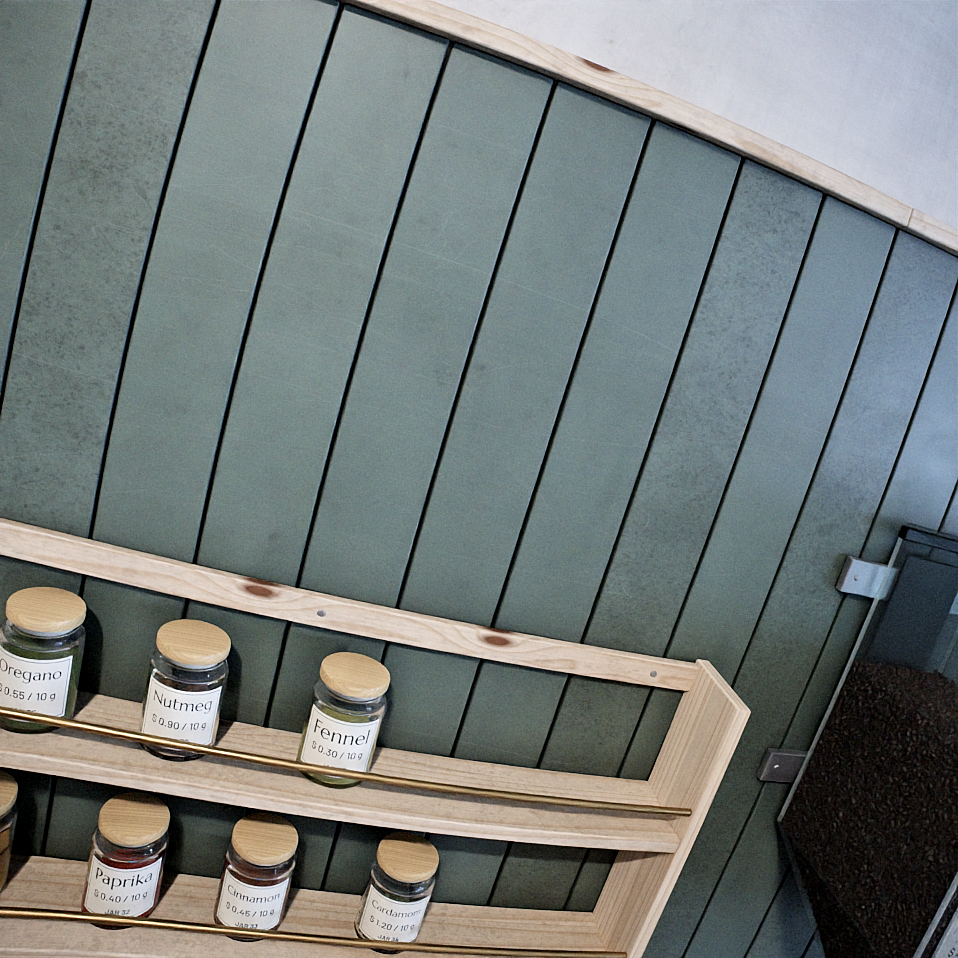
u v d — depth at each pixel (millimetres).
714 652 823
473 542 727
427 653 741
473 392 695
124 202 586
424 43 617
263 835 688
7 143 553
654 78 706
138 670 673
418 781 660
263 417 654
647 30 694
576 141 667
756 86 732
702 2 700
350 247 641
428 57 620
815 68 742
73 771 574
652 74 705
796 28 728
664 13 694
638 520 764
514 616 755
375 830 773
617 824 743
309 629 706
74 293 591
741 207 718
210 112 587
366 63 609
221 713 703
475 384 694
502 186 660
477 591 740
